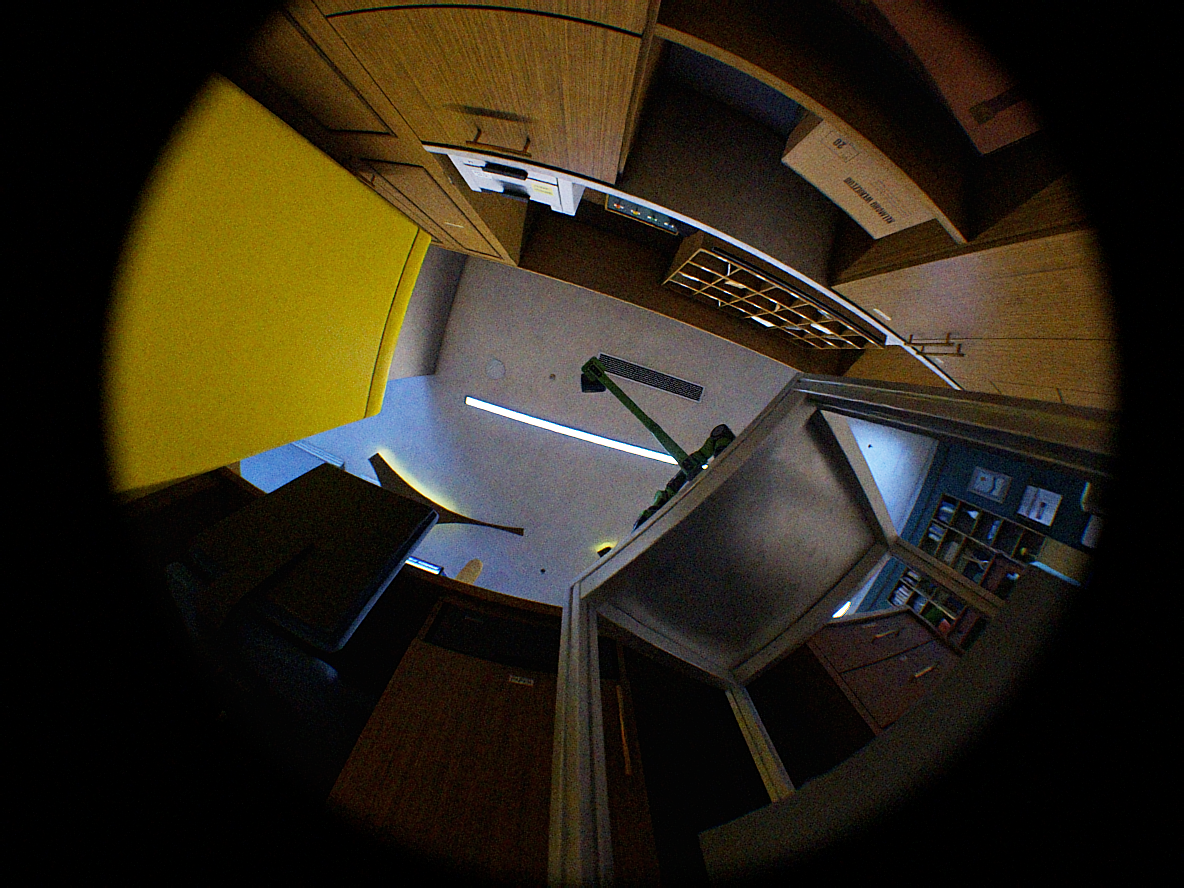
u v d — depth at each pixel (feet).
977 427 0.454
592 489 9.352
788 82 0.768
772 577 1.449
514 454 8.928
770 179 2.046
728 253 3.452
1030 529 5.054
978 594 0.777
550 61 0.932
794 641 1.442
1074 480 4.018
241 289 1.062
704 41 0.718
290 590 0.937
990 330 1.382
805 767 1.112
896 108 0.819
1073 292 0.581
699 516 1.182
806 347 6.043
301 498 1.512
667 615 1.403
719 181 2.013
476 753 0.811
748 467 1.175
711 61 1.521
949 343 1.775
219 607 0.584
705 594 1.407
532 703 1.189
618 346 8.804
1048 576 0.221
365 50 0.783
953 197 0.918
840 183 1.243
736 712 1.270
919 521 10.648
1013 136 0.409
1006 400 0.404
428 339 7.388
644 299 5.726
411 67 0.957
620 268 5.592
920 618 2.346
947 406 0.556
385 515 1.812
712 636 1.475
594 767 0.499
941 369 2.527
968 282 1.160
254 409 1.383
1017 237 0.683
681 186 1.993
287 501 1.414
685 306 5.829
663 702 2.207
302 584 1.010
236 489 1.467
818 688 1.666
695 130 1.929
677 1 0.672
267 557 0.969
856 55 0.759
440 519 8.658
